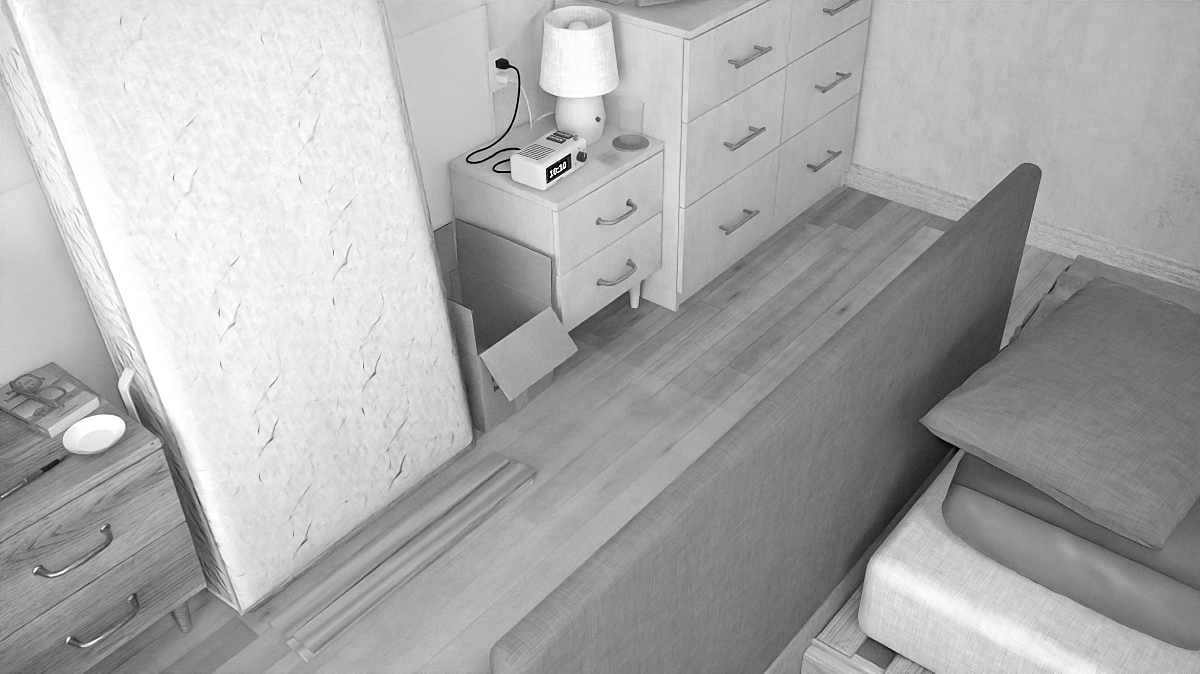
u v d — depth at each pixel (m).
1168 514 1.590
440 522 2.574
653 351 3.140
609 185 2.878
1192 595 1.694
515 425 2.888
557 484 2.705
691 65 2.845
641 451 2.798
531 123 3.022
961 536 1.891
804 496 1.697
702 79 2.910
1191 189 3.186
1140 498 1.606
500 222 2.909
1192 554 1.714
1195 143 3.121
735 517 1.507
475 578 2.464
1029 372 1.805
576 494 2.676
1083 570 1.773
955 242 1.865
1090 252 3.454
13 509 1.896
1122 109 3.204
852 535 1.975
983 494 1.851
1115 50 3.141
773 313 3.283
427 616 2.380
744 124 3.171
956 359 2.088
